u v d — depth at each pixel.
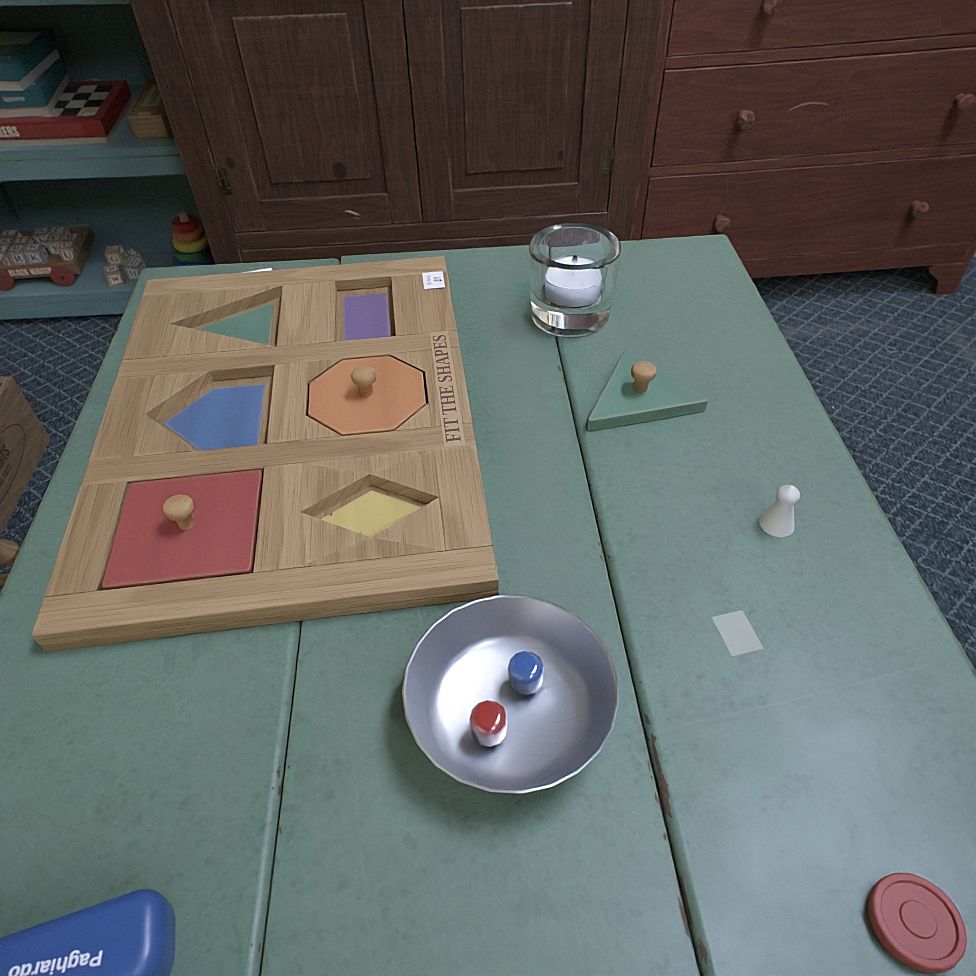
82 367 1.725
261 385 0.489
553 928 0.282
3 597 0.389
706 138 1.519
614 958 0.275
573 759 0.318
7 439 1.426
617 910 0.286
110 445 0.442
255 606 0.363
